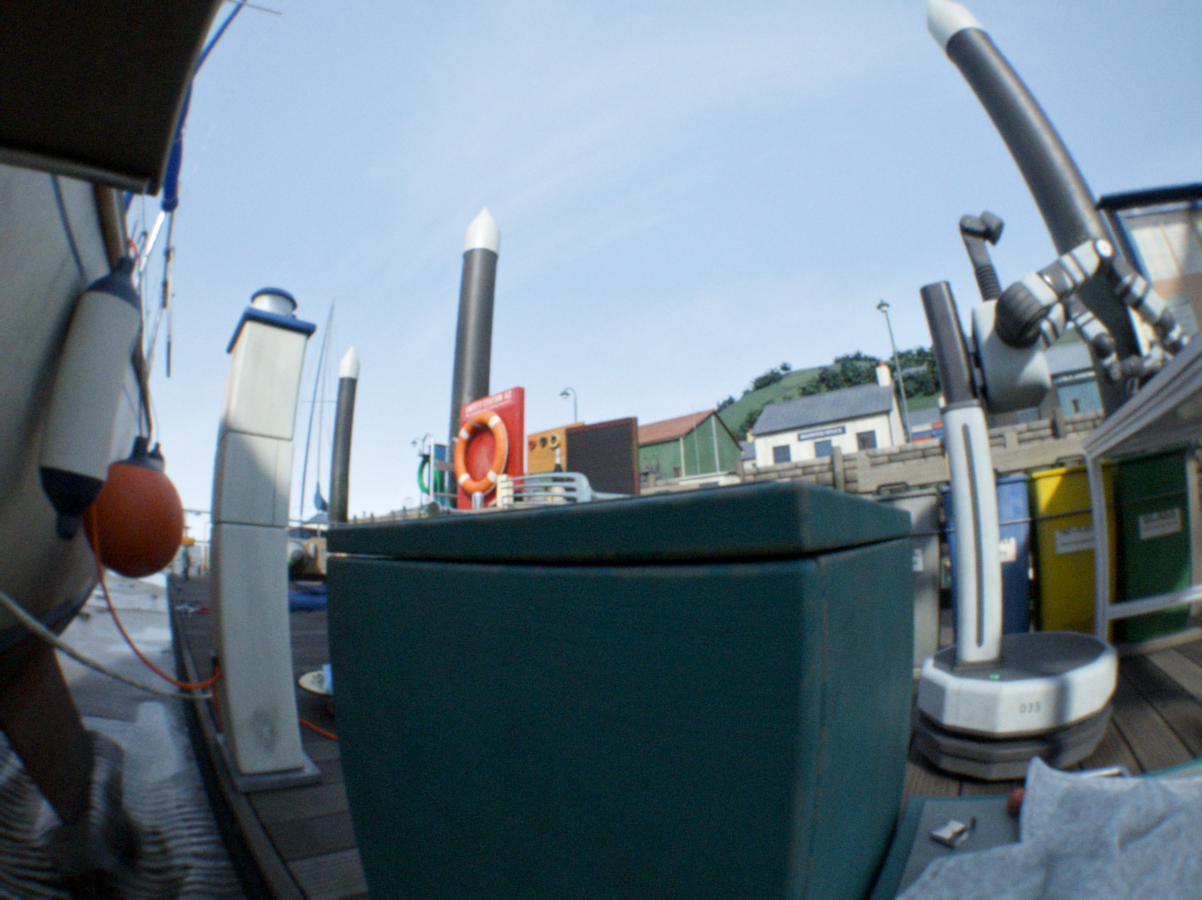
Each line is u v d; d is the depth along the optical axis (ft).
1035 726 2.002
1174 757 1.196
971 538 2.928
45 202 0.892
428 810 0.859
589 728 0.622
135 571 2.859
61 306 1.409
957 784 2.344
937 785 2.428
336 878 1.710
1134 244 3.965
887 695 0.837
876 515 0.829
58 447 1.420
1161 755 1.323
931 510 5.246
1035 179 5.943
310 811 2.366
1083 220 5.166
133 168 0.714
